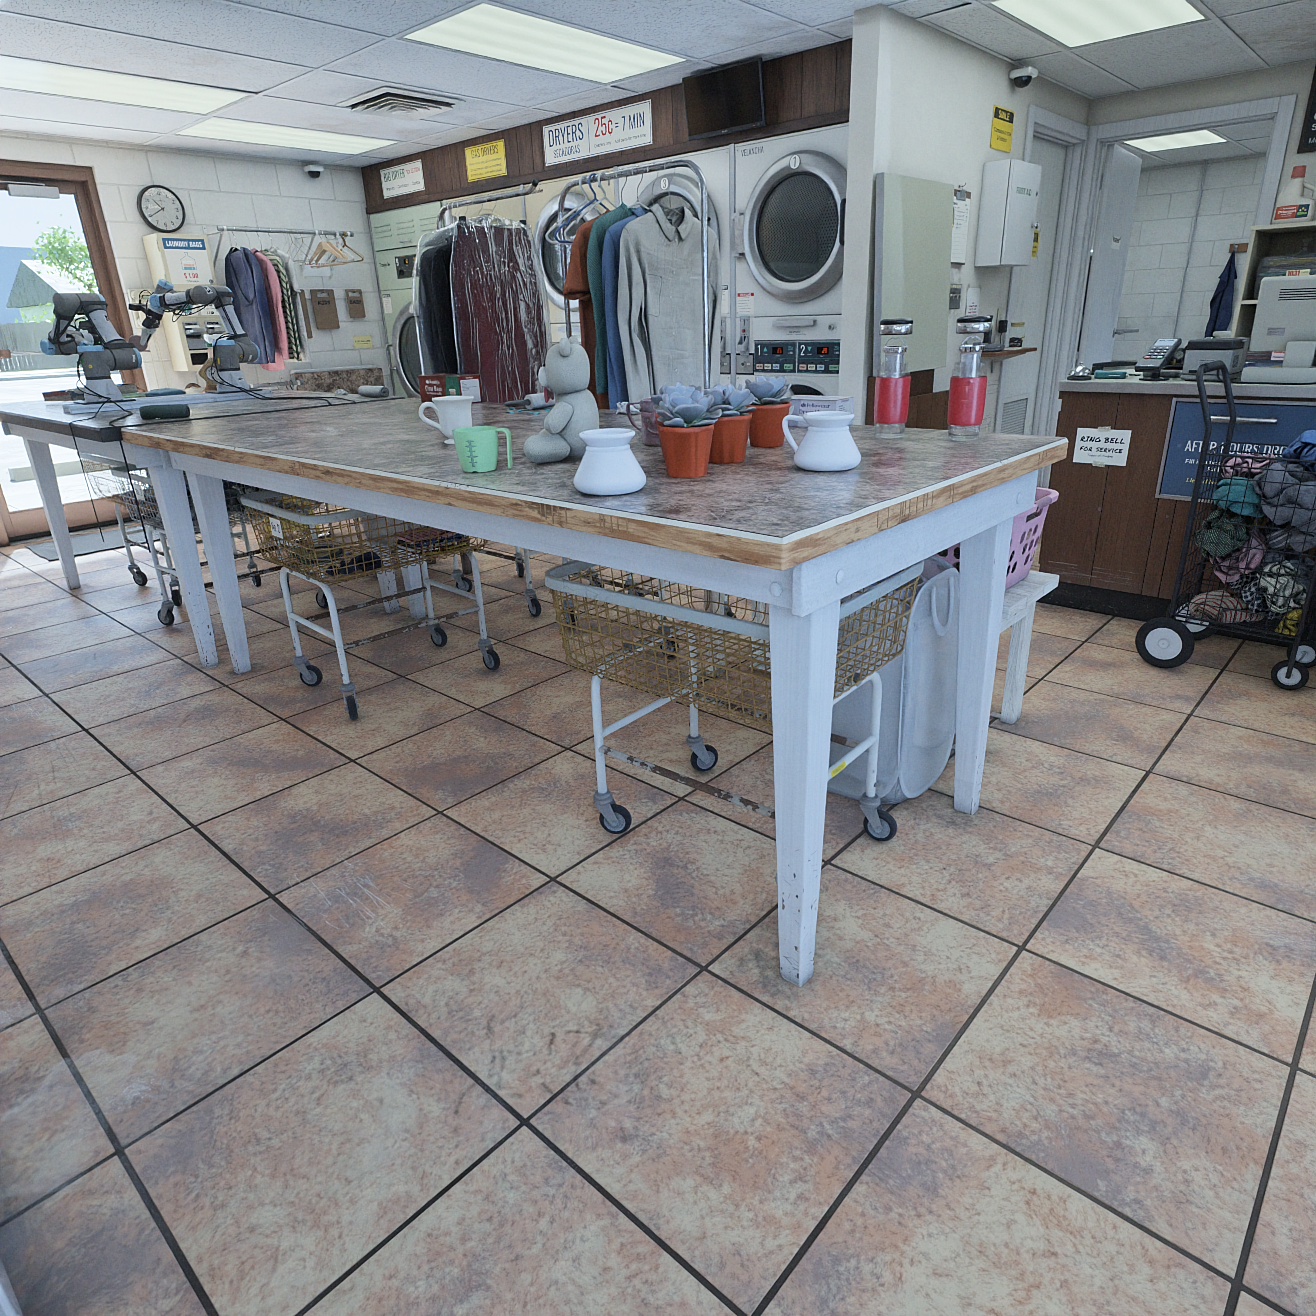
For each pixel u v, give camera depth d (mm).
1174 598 2847
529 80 4153
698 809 2188
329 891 1921
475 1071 1446
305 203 6017
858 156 3500
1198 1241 1146
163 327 5534
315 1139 1335
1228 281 7337
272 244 5917
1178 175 7447
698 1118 1347
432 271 3321
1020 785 2243
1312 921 1724
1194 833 2017
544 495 1463
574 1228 1191
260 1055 1493
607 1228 1189
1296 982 1571
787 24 3476
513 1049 1487
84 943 1784
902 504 1366
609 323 2792
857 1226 1180
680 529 1252
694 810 2184
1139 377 3253
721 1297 1103
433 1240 1182
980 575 1881
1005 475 1660
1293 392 2784
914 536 1482
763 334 4376
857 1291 1102
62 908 1896
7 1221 1230
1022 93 4295
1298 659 2887
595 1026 1529
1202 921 1732
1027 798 2184
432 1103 1389
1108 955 1652
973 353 1816
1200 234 7467
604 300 2784
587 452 1445
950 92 3785
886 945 1698
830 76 3775
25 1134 1361
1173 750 2390
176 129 4874
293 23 3261
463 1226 1199
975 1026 1500
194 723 2770
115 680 3138
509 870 1972
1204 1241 1146
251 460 2172
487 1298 1109
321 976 1670
